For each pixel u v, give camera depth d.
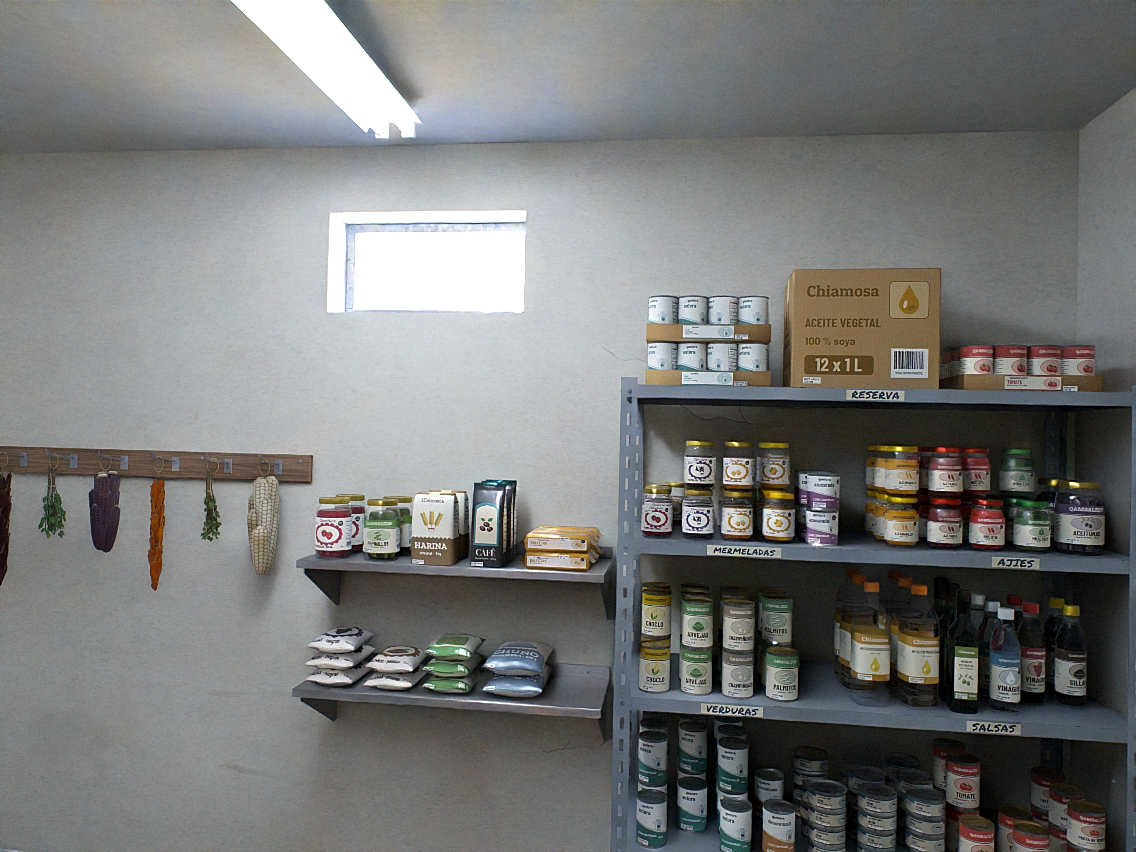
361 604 2.495
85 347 2.631
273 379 2.546
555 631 2.416
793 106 2.144
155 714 2.575
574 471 2.418
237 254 2.569
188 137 2.485
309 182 2.543
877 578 2.301
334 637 2.269
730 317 2.022
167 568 2.579
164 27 1.802
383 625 2.484
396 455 2.489
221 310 2.573
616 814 1.934
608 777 2.387
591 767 2.394
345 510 2.271
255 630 2.537
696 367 2.028
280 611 2.528
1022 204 2.270
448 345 2.475
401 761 2.469
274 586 2.532
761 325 2.005
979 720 1.836
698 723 2.204
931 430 2.290
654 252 2.400
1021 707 1.928
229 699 2.544
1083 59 1.845
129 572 2.596
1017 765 2.243
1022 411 2.225
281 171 2.556
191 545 2.570
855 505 2.312
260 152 2.566
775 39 1.788
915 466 1.899
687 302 2.035
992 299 2.276
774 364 2.349
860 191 2.327
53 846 2.611
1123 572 1.803
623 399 1.951
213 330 2.575
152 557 2.458
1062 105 2.096
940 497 1.938
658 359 2.040
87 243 2.637
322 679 2.245
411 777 2.464
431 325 2.483
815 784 1.968
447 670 2.202
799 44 1.808
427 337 2.484
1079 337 2.228
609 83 2.032
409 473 2.483
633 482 1.944
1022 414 2.259
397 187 2.506
